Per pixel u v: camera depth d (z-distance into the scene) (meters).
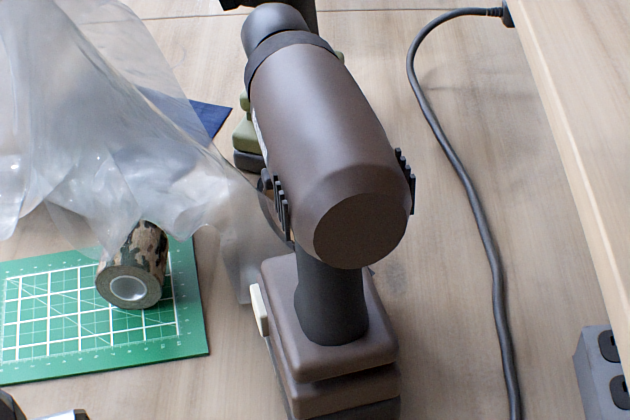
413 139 0.796
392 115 0.825
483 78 0.868
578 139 0.350
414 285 0.661
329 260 0.401
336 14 0.974
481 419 0.567
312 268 0.476
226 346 0.623
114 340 0.626
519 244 0.690
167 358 0.612
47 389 0.596
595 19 0.425
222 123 0.825
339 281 0.479
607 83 0.381
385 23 0.956
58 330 0.634
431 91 0.853
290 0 0.690
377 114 0.827
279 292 0.540
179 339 0.625
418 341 0.620
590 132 0.353
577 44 0.406
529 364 0.599
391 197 0.385
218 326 0.637
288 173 0.402
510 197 0.732
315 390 0.520
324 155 0.390
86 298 0.658
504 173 0.756
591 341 0.567
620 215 0.315
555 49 0.403
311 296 0.489
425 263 0.678
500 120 0.814
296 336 0.513
